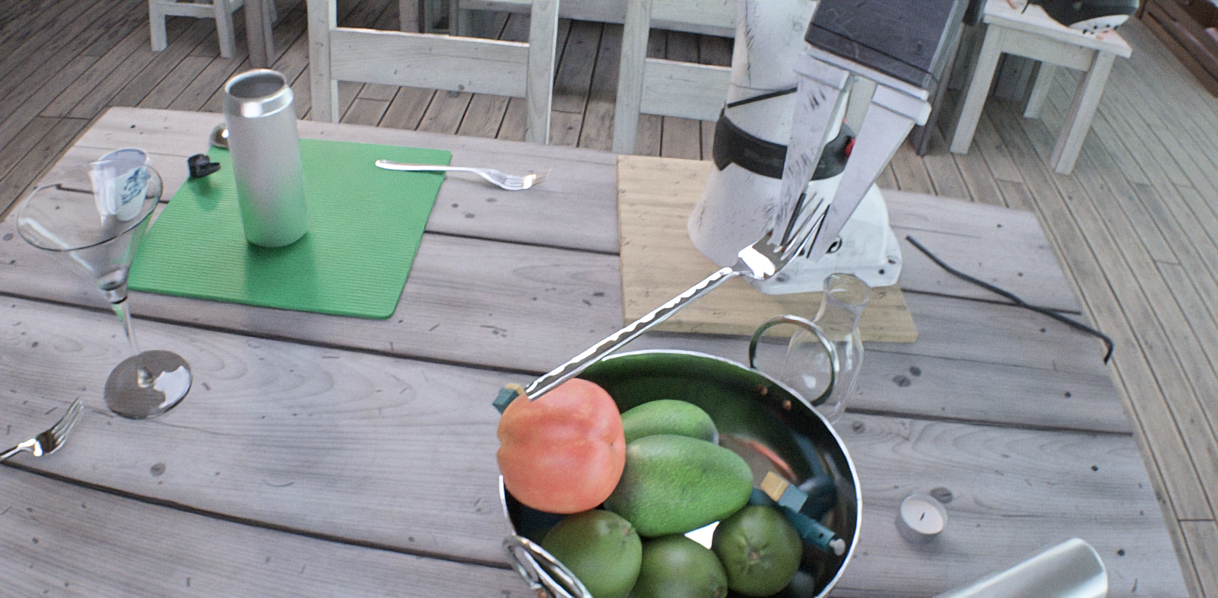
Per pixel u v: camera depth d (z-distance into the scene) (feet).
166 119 3.353
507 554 1.627
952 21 1.365
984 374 2.584
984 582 1.770
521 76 4.685
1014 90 10.029
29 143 7.638
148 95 8.468
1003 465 2.302
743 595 1.916
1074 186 8.635
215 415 2.209
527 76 4.675
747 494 1.867
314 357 2.412
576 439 1.671
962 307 2.832
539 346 2.527
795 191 1.552
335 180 3.067
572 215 3.040
